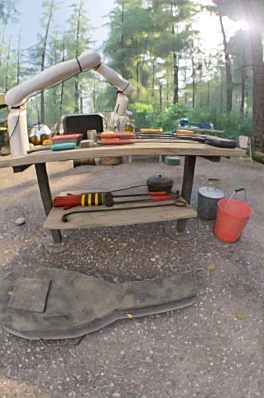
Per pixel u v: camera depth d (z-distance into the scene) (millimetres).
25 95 560
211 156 791
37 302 571
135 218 940
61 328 485
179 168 3080
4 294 573
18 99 550
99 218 941
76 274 775
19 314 498
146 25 12174
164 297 650
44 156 631
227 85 10043
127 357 466
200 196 1422
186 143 844
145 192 1271
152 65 22356
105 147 690
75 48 19012
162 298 646
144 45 14943
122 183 2365
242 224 1028
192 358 430
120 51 14538
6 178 2782
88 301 629
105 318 575
